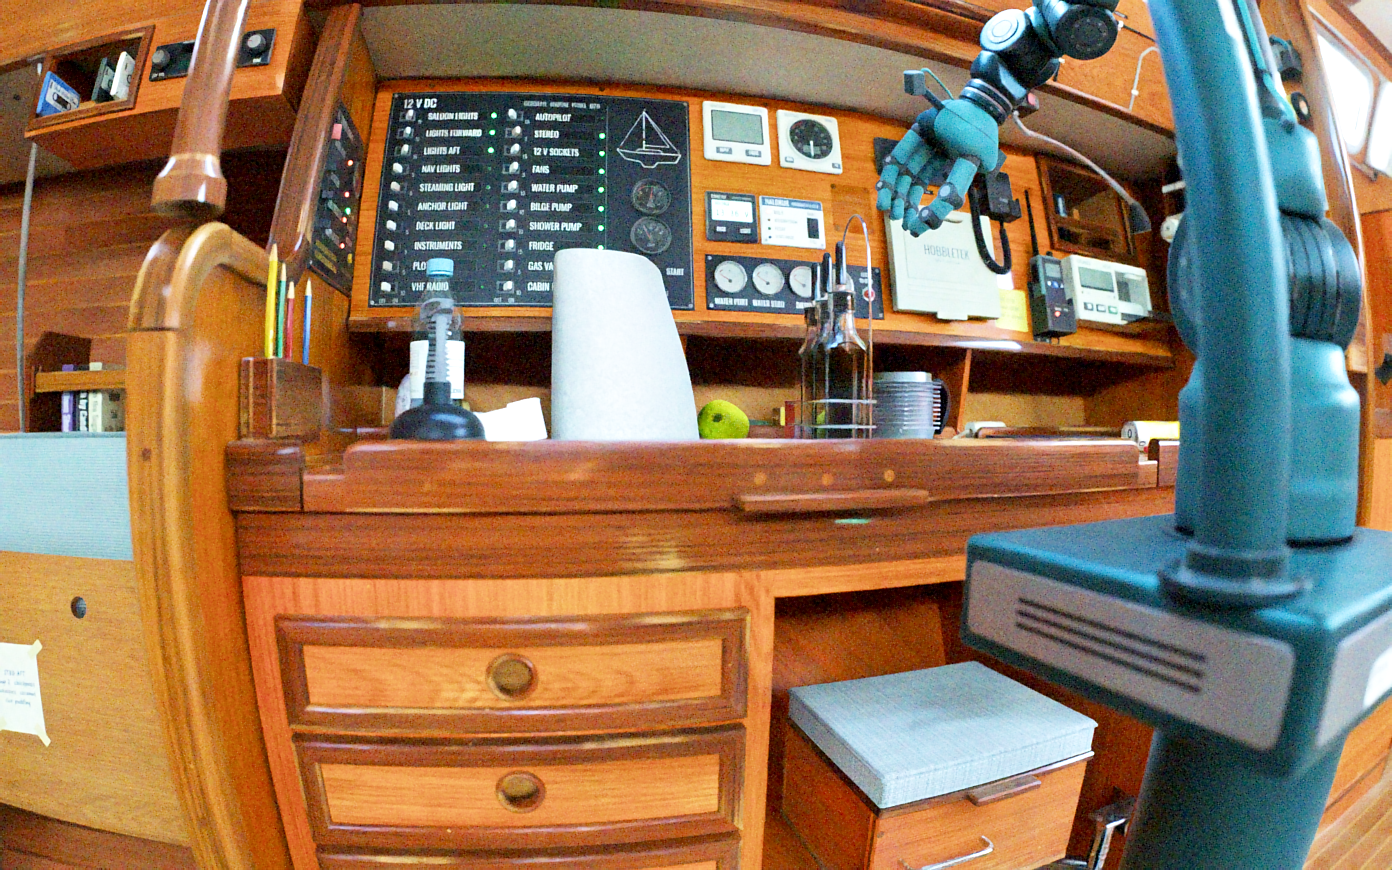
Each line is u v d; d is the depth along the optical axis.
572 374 0.813
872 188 1.160
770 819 1.110
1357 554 0.305
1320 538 0.333
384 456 0.539
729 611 0.610
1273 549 0.259
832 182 1.144
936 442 0.644
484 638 0.561
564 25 0.886
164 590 0.392
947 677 1.031
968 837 0.768
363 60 0.875
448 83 1.018
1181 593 0.279
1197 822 0.357
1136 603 0.322
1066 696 0.971
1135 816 0.436
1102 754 0.873
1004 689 0.959
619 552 0.603
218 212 0.445
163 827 0.693
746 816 0.638
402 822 0.554
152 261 0.396
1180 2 0.260
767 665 0.636
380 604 0.560
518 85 1.042
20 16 0.578
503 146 1.026
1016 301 1.207
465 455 0.553
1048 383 1.573
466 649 0.564
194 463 0.450
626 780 0.597
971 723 0.853
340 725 0.535
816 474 0.617
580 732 0.600
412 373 0.808
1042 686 1.031
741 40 0.938
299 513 0.543
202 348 0.461
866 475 0.628
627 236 1.056
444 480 0.550
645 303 0.842
